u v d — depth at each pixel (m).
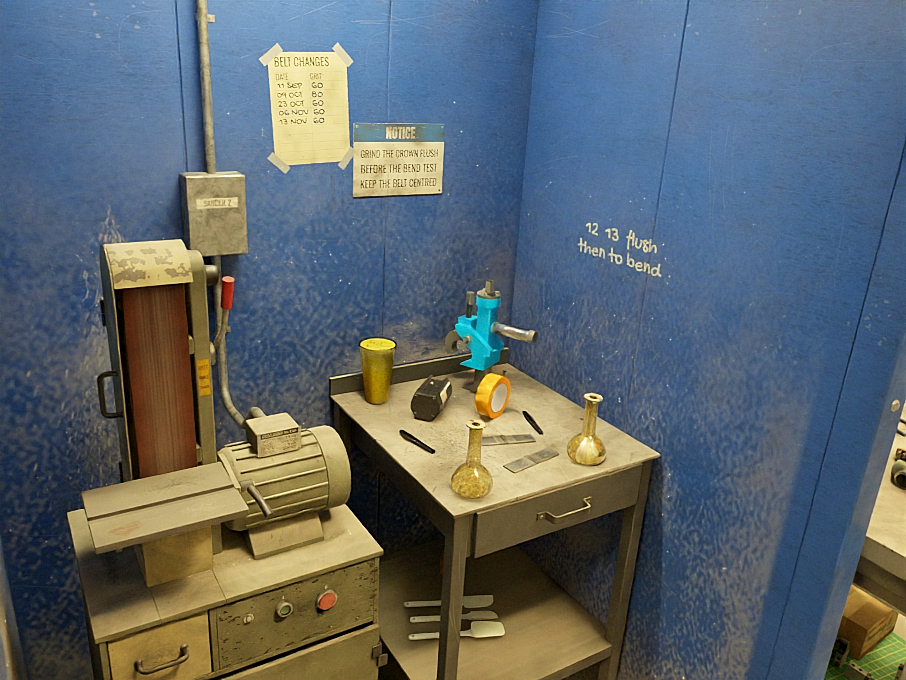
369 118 1.834
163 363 1.305
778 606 1.580
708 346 1.644
